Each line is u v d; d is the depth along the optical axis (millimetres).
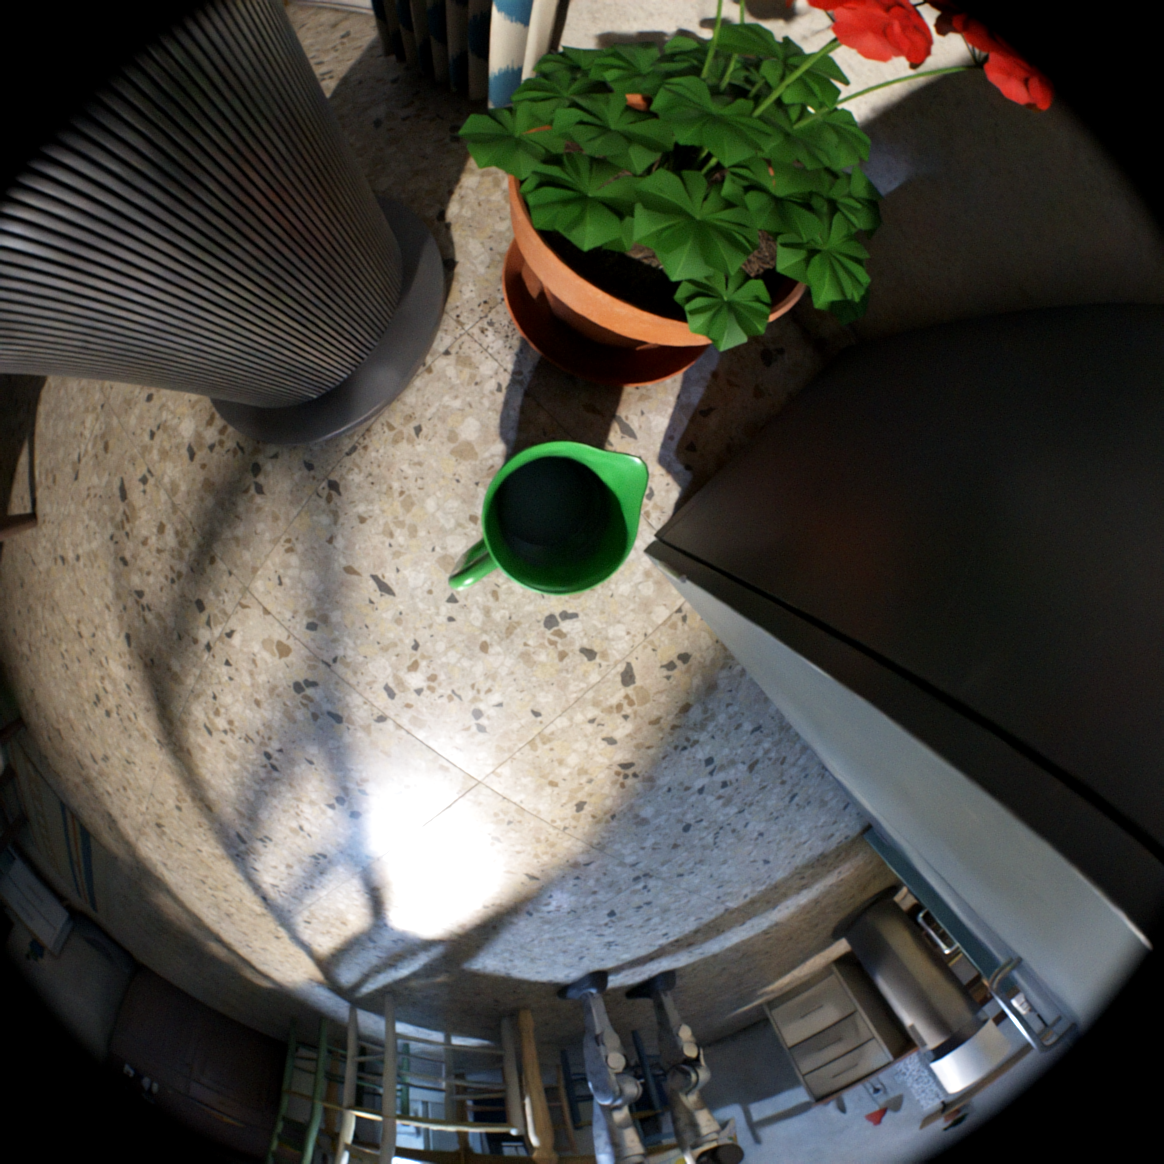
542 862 585
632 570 478
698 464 458
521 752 519
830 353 425
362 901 569
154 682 411
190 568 389
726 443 456
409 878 562
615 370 412
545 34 163
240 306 150
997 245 136
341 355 291
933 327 256
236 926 571
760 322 189
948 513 148
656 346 411
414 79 253
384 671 463
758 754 590
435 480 420
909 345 274
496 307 381
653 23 136
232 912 555
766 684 394
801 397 386
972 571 120
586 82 119
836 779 532
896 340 300
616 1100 376
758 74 102
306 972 648
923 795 134
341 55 196
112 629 377
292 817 500
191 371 166
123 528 352
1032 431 118
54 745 379
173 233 71
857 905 929
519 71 222
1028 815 53
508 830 555
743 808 622
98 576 355
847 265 152
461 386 399
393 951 629
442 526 433
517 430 420
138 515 355
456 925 615
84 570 345
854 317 201
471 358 393
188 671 419
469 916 609
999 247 135
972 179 105
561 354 400
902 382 248
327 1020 781
